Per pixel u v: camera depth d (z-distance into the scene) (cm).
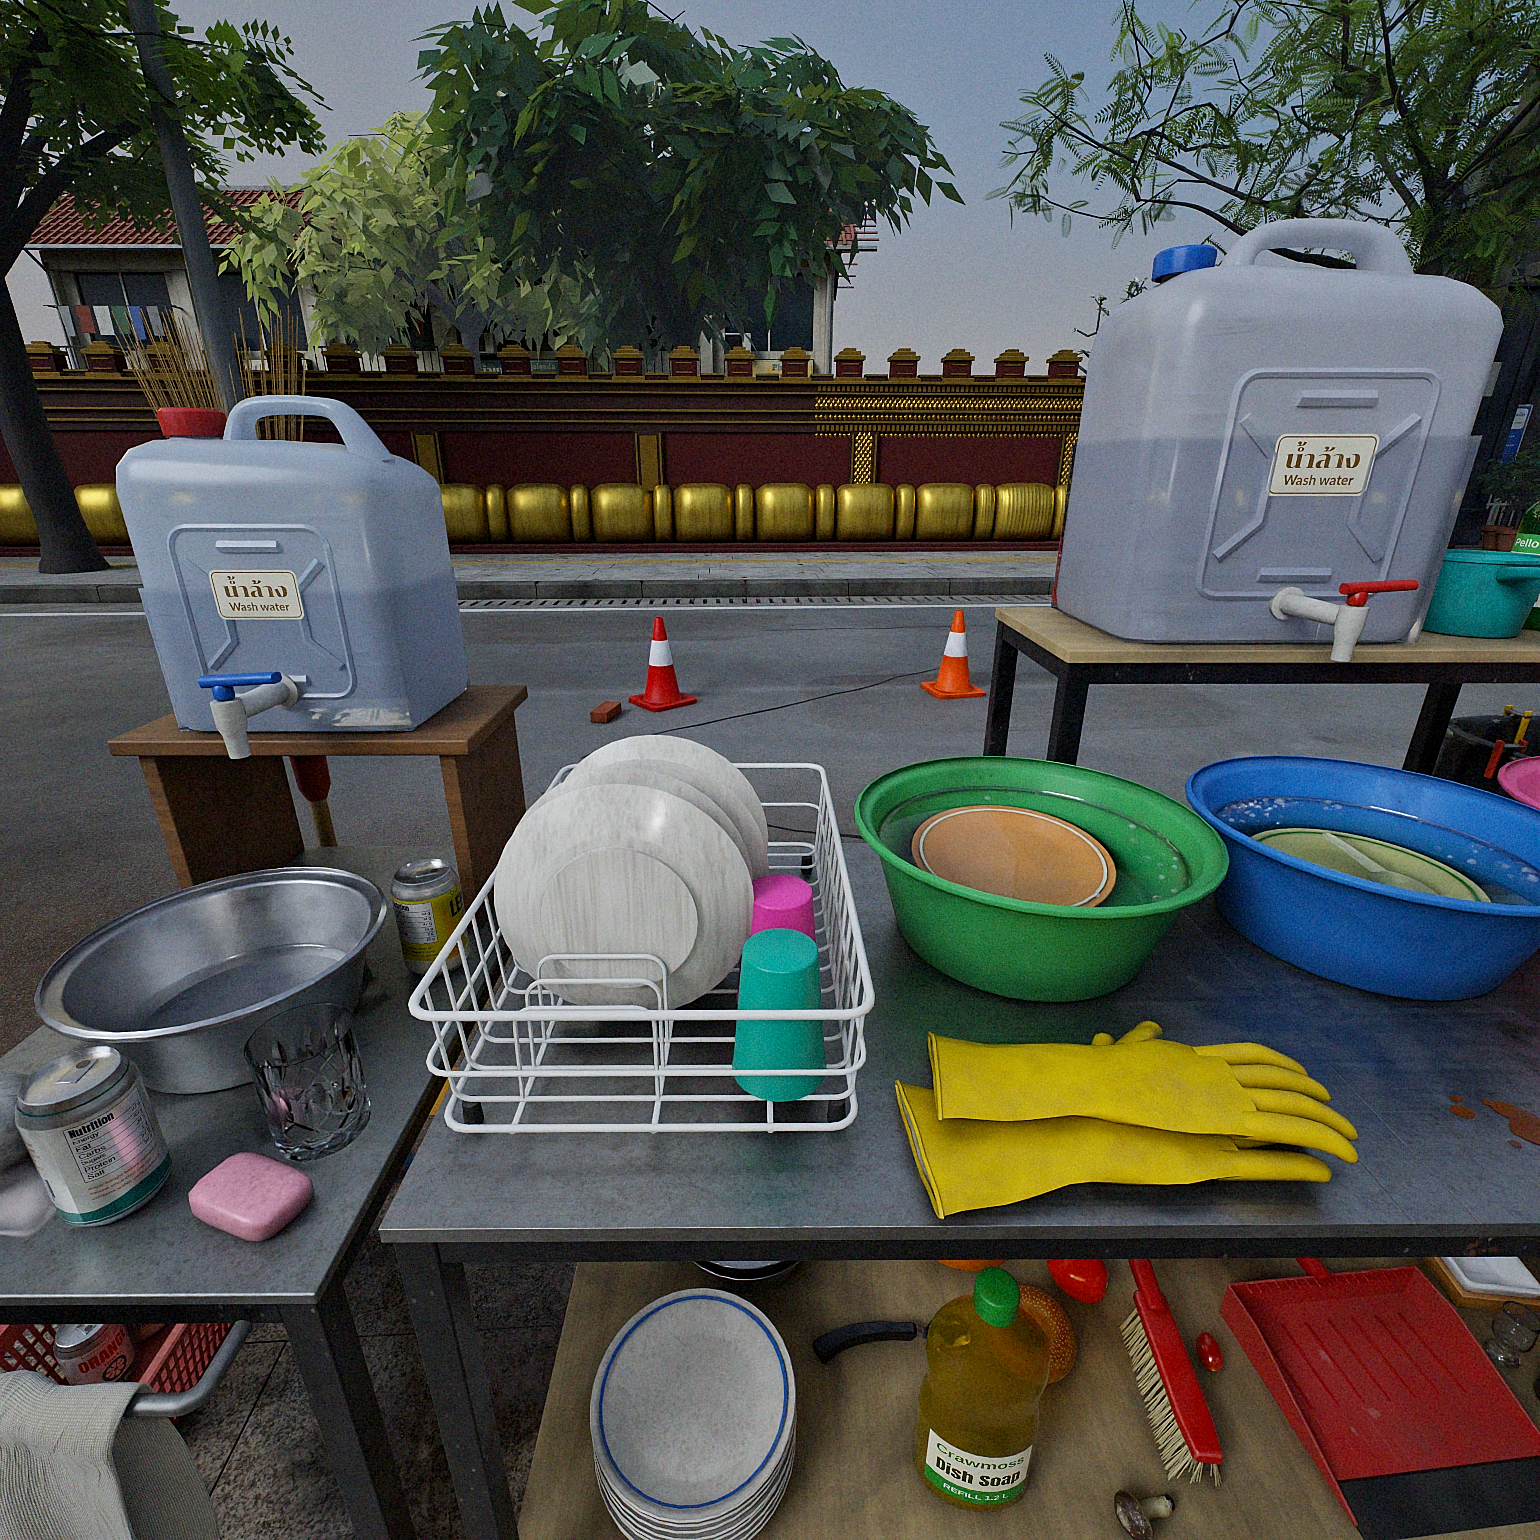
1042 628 100.1
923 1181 50.6
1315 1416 81.8
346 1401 54.6
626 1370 78.9
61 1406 45.8
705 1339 82.2
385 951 85.4
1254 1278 96.2
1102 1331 90.3
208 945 79.3
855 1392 84.3
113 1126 52.5
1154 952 75.2
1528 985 70.4
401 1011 76.0
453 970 81.8
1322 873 64.3
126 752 80.2
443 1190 50.4
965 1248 49.4
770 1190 50.4
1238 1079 54.5
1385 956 66.2
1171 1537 72.9
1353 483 82.7
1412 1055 62.0
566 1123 55.5
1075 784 85.6
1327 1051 62.4
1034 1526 73.6
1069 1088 53.8
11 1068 68.8
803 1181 51.0
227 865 92.6
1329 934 68.1
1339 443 81.3
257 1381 104.1
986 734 121.5
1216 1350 86.0
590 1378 85.6
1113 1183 50.9
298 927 82.7
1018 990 67.1
